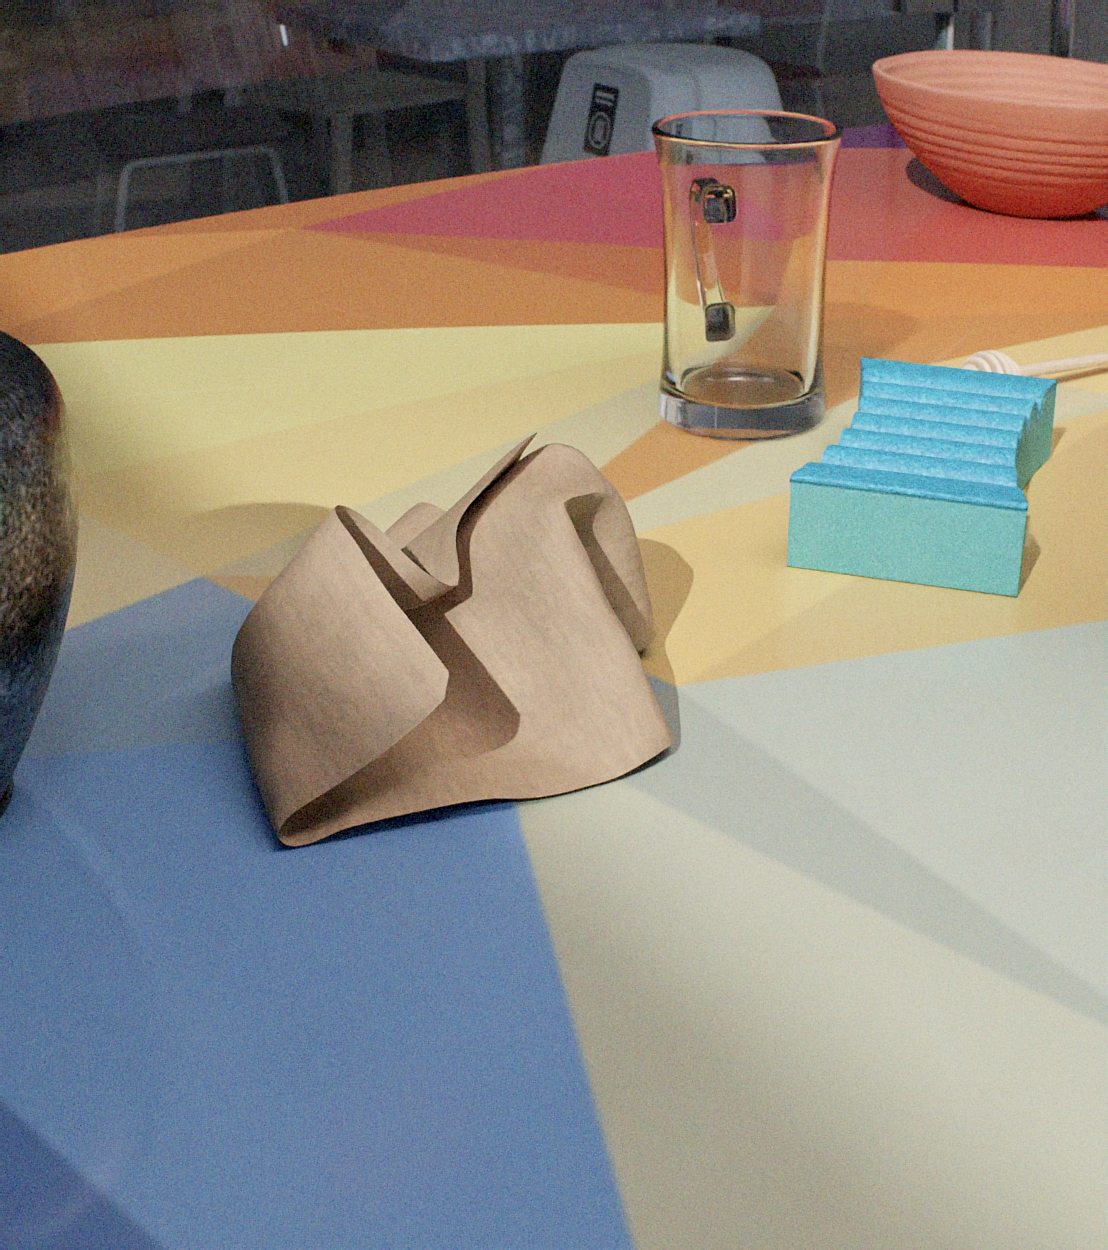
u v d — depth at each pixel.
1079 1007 0.396
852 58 4.283
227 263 1.011
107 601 0.603
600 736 0.495
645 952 0.422
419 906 0.441
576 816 0.477
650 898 0.442
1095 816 0.469
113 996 0.408
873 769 0.495
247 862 0.459
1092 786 0.483
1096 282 0.954
